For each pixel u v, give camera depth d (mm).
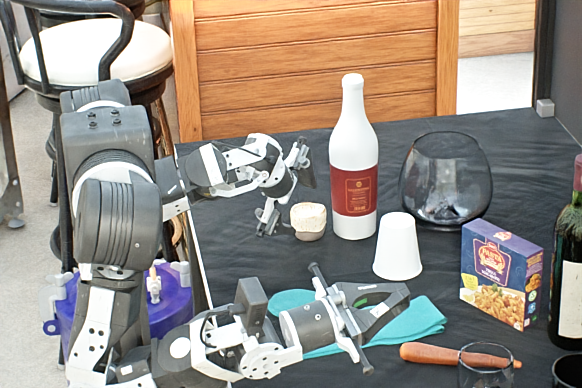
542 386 1858
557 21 2593
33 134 4635
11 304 3639
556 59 2622
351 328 1573
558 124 2633
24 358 3403
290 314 1570
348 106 2153
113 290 1561
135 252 1530
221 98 3010
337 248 2221
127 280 1552
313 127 3085
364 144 2164
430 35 3035
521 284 1949
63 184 3181
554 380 1707
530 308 1973
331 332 1569
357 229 2232
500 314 2007
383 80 3064
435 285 2107
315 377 1894
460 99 4788
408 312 2023
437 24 3020
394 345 1960
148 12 5438
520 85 4885
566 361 1747
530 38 5154
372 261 2180
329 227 2287
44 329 2935
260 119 3051
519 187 2397
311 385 1878
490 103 4748
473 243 2003
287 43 2980
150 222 1526
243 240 2256
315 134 2627
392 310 1615
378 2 2978
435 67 3074
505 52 5161
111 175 1595
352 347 1559
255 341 1537
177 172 2019
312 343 1567
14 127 4693
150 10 5436
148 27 3238
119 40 2940
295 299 2074
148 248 1531
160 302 2883
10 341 3475
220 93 3004
